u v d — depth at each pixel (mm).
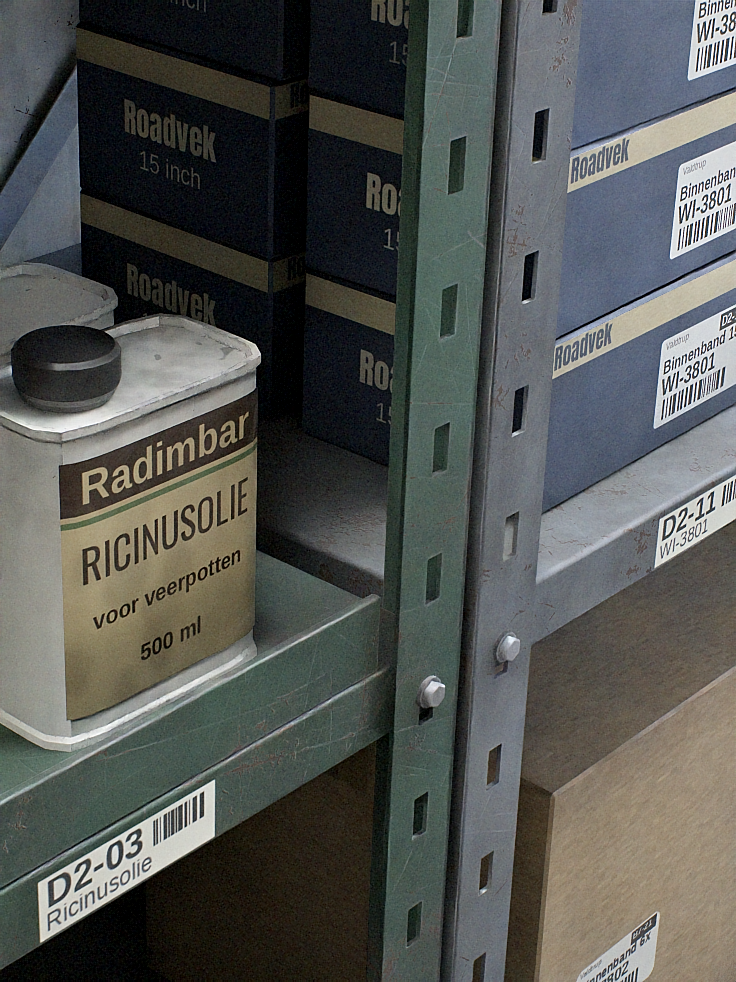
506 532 860
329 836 1075
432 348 718
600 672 1056
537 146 802
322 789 1066
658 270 887
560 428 863
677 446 936
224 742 710
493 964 891
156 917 1196
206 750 704
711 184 900
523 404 775
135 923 1253
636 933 1076
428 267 702
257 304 922
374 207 865
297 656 725
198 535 722
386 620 796
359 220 872
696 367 935
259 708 718
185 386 695
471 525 780
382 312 880
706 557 1164
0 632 712
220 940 1163
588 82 802
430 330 714
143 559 706
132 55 924
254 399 724
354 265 882
